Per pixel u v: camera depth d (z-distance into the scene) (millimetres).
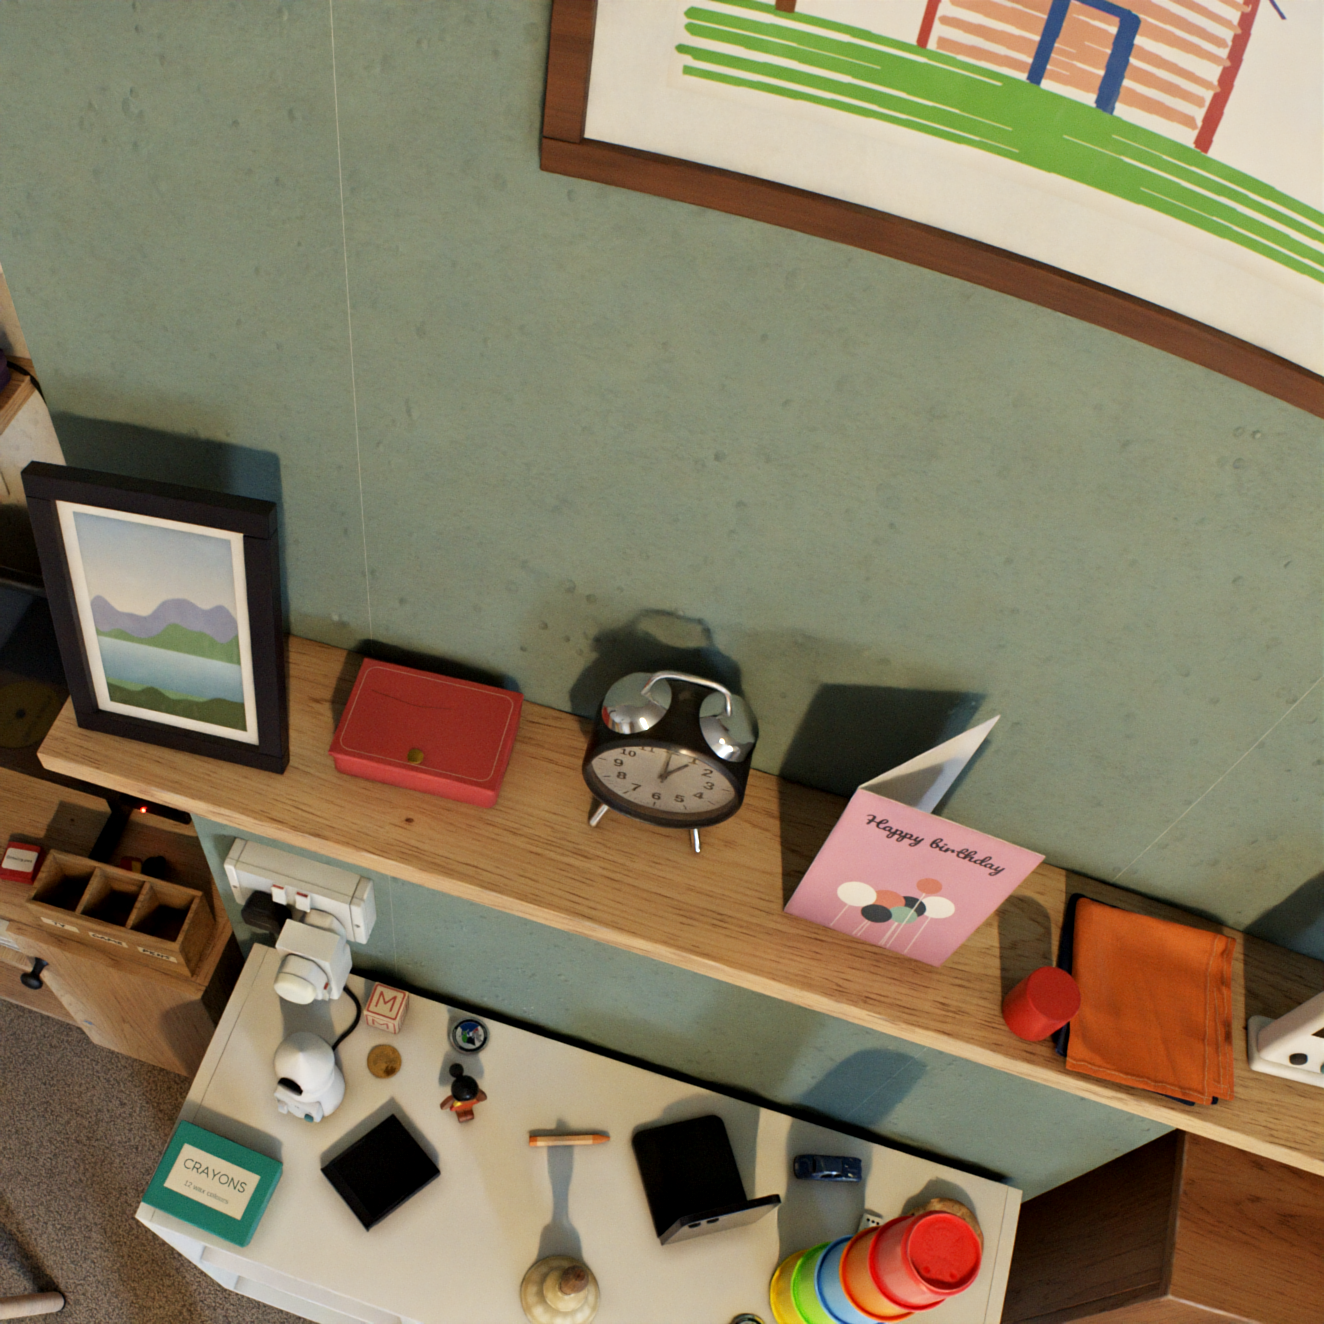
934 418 492
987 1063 707
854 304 456
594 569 658
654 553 631
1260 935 728
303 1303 1717
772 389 510
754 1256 1212
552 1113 1273
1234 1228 1044
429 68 419
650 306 493
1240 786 617
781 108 384
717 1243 1218
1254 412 421
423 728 744
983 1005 706
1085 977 699
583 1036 1314
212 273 549
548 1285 1145
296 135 465
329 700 789
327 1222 1221
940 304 441
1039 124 350
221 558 637
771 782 768
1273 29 267
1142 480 476
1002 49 330
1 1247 1806
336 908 1137
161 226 530
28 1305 1677
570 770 769
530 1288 1183
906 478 527
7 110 484
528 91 417
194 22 423
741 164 411
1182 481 467
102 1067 1931
